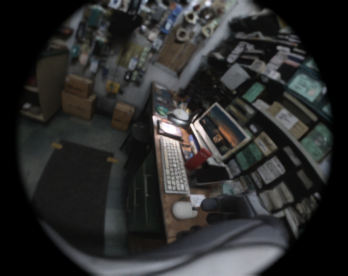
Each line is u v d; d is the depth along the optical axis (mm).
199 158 429
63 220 427
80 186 674
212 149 540
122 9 555
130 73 1026
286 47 355
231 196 75
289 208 233
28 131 550
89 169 817
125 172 1031
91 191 708
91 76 961
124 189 903
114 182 892
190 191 395
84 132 1020
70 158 753
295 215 206
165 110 782
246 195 59
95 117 1257
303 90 266
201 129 621
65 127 889
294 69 309
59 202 485
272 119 382
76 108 989
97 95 1147
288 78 352
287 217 224
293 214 213
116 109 1154
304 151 241
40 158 547
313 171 219
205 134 593
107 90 1142
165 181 356
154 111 685
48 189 477
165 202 309
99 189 762
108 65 924
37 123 660
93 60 783
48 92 631
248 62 557
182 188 365
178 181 379
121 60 941
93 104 1101
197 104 1019
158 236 330
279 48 382
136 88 1222
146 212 432
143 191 519
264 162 418
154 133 528
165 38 870
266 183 369
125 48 785
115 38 750
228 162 556
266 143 394
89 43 696
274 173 353
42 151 589
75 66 811
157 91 974
